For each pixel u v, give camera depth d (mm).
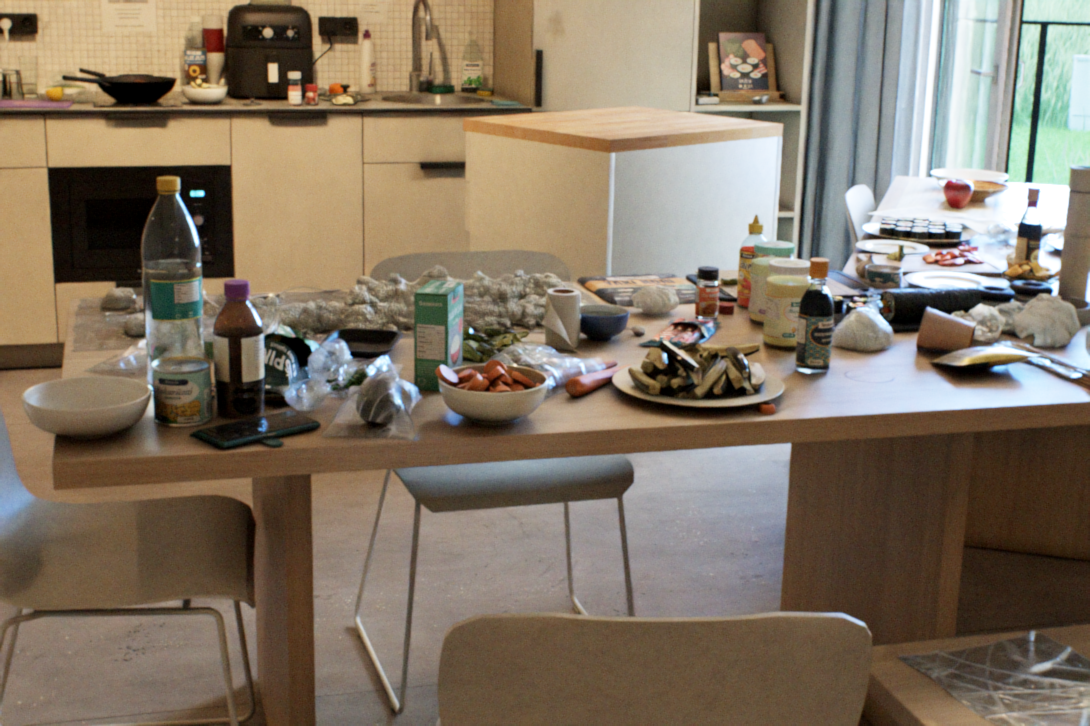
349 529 4002
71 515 2775
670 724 1586
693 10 5636
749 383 2488
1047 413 2506
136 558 2615
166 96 5591
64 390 2299
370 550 3372
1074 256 3191
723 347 2716
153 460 2149
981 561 3884
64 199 5239
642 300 3027
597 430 2310
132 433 2246
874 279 3342
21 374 5352
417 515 2960
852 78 6159
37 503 2775
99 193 5262
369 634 3396
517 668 1557
